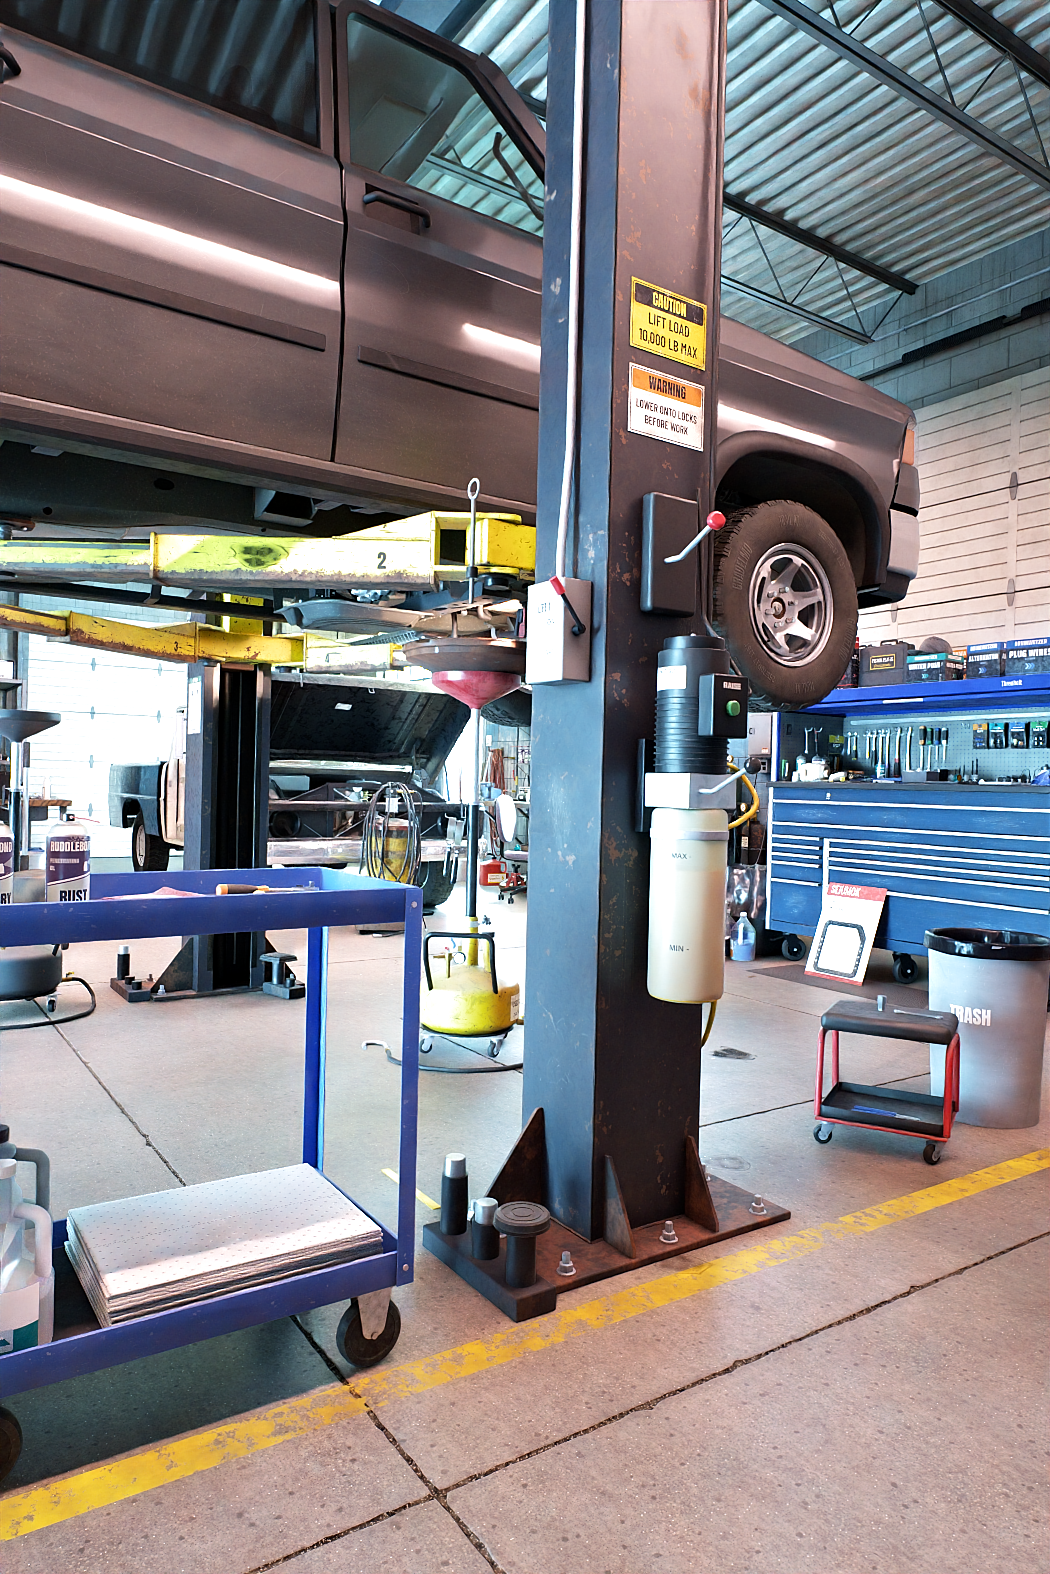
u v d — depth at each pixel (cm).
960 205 598.6
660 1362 190.9
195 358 252.8
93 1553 140.8
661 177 241.1
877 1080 380.9
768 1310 210.9
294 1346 193.2
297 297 265.8
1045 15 449.5
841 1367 190.7
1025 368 627.8
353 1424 170.3
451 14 329.3
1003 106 512.1
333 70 283.5
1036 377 616.1
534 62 422.4
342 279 277.5
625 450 236.5
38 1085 350.1
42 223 231.5
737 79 497.8
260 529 307.2
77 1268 182.2
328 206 270.8
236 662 503.4
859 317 663.1
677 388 245.0
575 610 236.1
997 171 563.8
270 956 505.8
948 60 483.6
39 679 1246.8
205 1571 138.1
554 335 253.3
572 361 242.4
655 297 240.5
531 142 318.6
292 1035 426.3
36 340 233.3
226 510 300.2
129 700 1306.6
